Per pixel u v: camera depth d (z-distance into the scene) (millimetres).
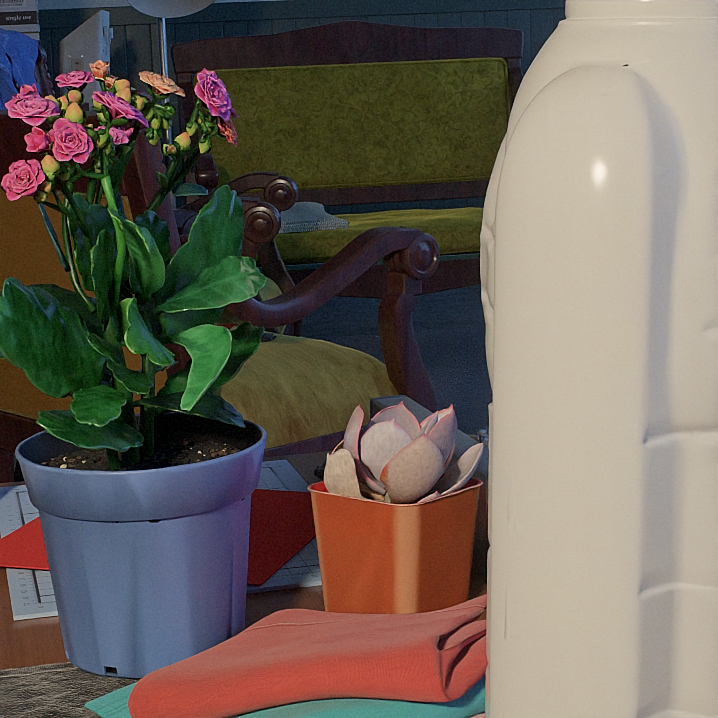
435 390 4813
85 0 6452
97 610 701
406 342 3027
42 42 6453
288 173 5461
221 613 715
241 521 718
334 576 770
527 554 443
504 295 438
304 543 882
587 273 422
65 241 711
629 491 431
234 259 732
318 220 5046
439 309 6248
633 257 420
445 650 605
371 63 5513
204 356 705
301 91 5463
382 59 5528
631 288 422
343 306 6403
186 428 774
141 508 682
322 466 1018
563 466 433
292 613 722
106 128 655
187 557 697
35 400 3108
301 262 5009
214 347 711
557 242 424
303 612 722
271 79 5451
